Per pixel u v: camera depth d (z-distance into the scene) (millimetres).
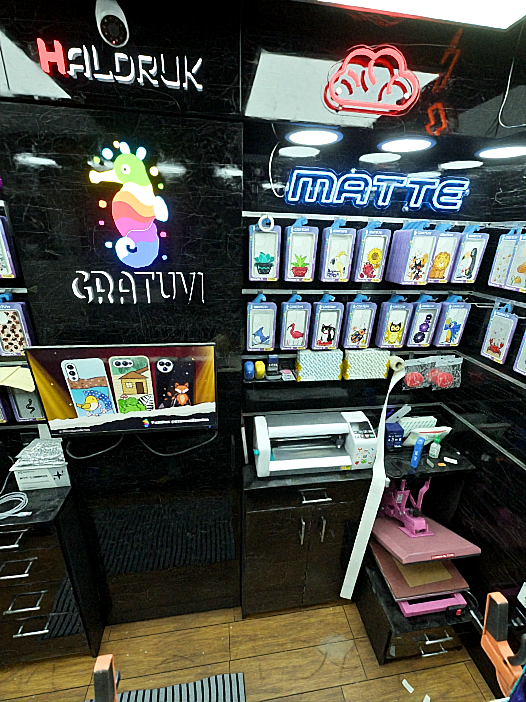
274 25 814
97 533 1314
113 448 1183
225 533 1424
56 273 942
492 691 1346
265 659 1430
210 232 967
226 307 1057
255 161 1101
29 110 800
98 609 1449
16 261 1084
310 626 1556
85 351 942
